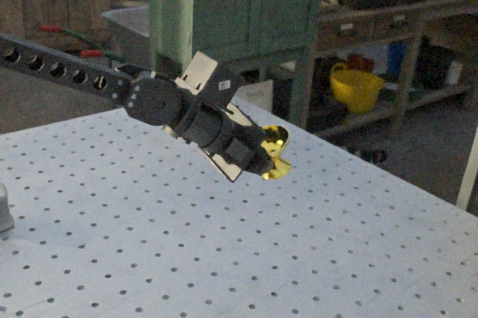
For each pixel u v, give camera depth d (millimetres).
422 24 3354
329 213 1194
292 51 2639
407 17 3223
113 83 689
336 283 990
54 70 672
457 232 1164
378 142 3629
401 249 1096
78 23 4700
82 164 1305
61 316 872
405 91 3525
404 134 3774
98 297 915
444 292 989
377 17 2989
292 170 1354
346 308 935
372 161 3075
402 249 1096
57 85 4113
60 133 1442
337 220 1172
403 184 1332
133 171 1293
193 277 977
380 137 3701
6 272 953
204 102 772
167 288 946
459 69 4112
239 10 2307
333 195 1262
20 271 958
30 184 1210
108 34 4887
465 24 4162
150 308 901
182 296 932
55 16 4548
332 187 1294
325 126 3236
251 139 822
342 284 989
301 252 1064
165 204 1178
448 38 4294
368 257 1065
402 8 3120
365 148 3534
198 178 1286
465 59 4230
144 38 3275
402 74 3500
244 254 1045
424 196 1288
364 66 4053
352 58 3893
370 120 3447
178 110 742
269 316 905
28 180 1225
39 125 3489
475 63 4107
